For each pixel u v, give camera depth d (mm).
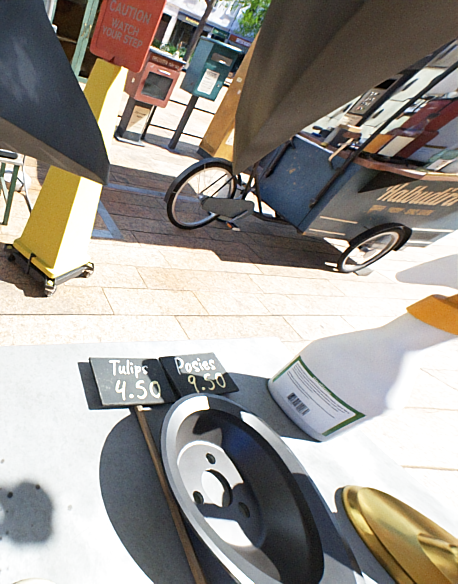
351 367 348
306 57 60
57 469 281
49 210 1619
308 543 277
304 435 389
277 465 315
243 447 332
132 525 266
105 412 335
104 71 1291
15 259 1824
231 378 406
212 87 4287
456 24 57
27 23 88
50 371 352
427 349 324
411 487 387
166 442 282
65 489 271
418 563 315
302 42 63
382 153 2520
